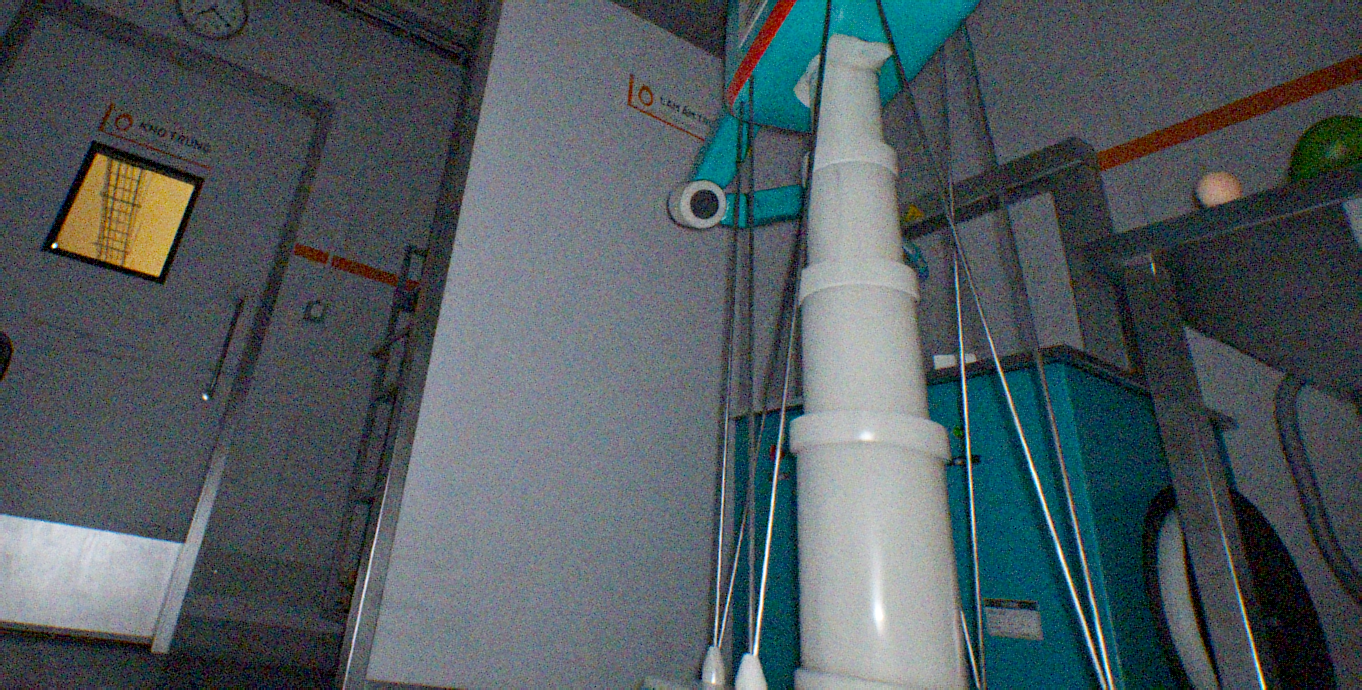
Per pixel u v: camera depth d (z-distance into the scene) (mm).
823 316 940
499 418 1729
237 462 2867
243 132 3451
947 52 2543
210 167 3323
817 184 1042
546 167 2050
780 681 1574
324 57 3658
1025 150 2179
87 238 9530
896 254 968
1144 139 1908
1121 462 1285
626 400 1914
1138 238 1035
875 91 1098
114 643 2621
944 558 790
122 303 2969
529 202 1981
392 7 3689
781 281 2346
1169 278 1044
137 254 9797
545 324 1876
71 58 3197
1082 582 1173
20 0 3065
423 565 1536
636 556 1776
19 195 2925
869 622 758
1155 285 1025
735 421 1943
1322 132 904
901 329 904
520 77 2116
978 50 2437
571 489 1755
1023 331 2011
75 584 2598
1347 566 1247
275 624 2745
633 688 1661
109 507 2721
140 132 3229
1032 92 2222
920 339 923
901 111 2631
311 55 3628
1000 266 2127
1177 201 1798
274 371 3046
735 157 1479
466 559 1582
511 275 1877
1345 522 1386
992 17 2433
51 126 3067
